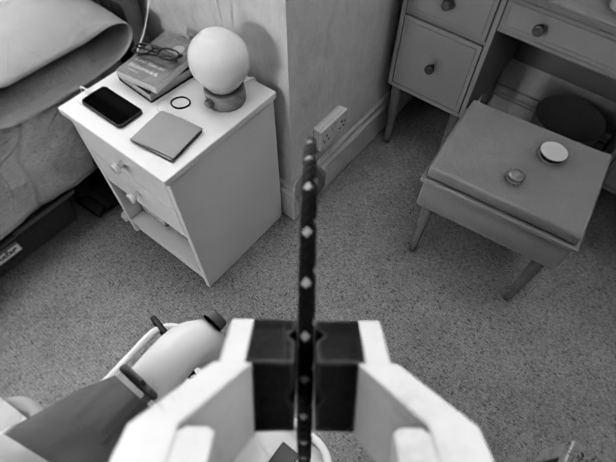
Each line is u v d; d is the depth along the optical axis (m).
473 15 1.260
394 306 1.474
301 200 0.100
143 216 1.552
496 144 1.245
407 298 1.490
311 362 0.096
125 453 0.064
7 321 1.416
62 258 1.544
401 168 1.800
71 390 1.307
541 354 1.396
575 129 1.700
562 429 1.278
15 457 0.205
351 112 1.603
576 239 1.096
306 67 1.199
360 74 1.497
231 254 1.493
